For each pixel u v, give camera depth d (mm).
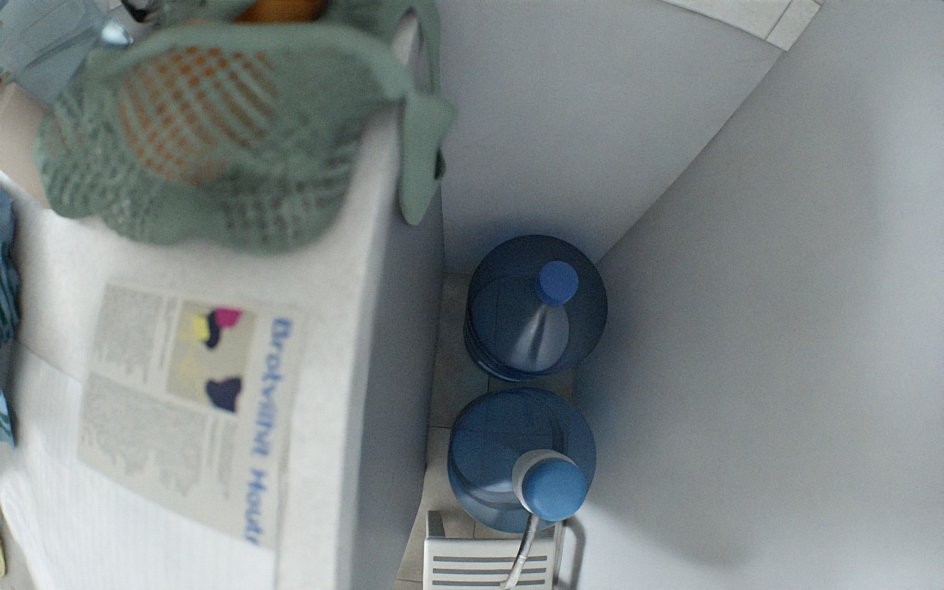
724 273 403
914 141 119
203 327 150
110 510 124
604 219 698
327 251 159
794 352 270
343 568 137
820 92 216
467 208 721
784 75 263
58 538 115
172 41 103
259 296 154
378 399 265
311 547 126
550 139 497
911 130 120
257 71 131
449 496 938
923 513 80
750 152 344
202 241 161
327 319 151
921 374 119
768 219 320
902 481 112
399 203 284
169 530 124
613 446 681
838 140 206
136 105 106
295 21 170
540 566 684
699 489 382
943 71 68
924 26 69
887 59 123
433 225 581
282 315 151
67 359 145
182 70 107
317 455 137
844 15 153
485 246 892
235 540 125
